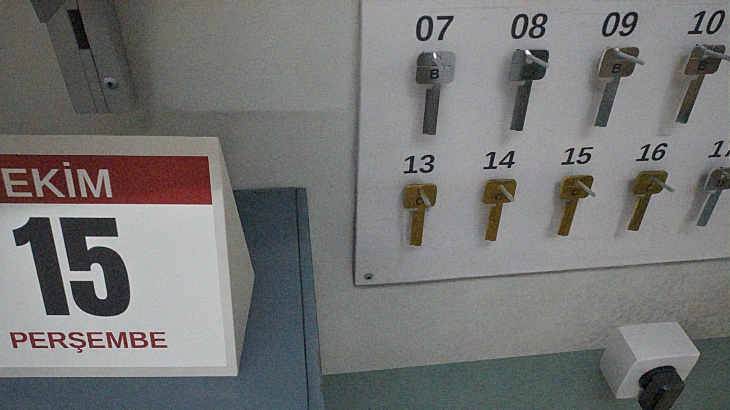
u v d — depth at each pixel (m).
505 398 0.639
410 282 0.494
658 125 0.405
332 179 0.412
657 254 0.496
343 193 0.422
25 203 0.242
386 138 0.381
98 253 0.252
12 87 0.338
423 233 0.442
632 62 0.356
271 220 0.377
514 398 0.641
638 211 0.439
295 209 0.387
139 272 0.257
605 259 0.491
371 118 0.370
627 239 0.478
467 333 0.552
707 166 0.437
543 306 0.541
